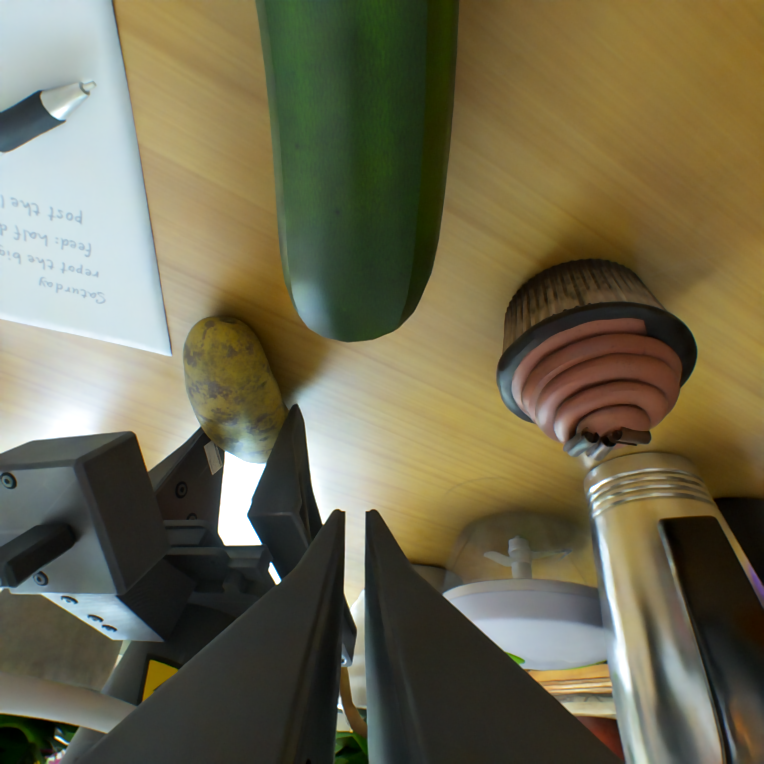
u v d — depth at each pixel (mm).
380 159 97
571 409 141
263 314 200
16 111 135
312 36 85
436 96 96
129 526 128
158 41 124
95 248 180
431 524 356
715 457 250
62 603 139
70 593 127
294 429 223
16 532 126
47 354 237
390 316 124
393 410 245
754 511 272
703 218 148
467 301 184
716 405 217
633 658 200
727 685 146
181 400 258
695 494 233
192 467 227
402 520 355
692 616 160
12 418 293
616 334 138
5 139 141
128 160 151
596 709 1182
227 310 200
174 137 144
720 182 139
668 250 157
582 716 1248
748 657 148
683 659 186
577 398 140
